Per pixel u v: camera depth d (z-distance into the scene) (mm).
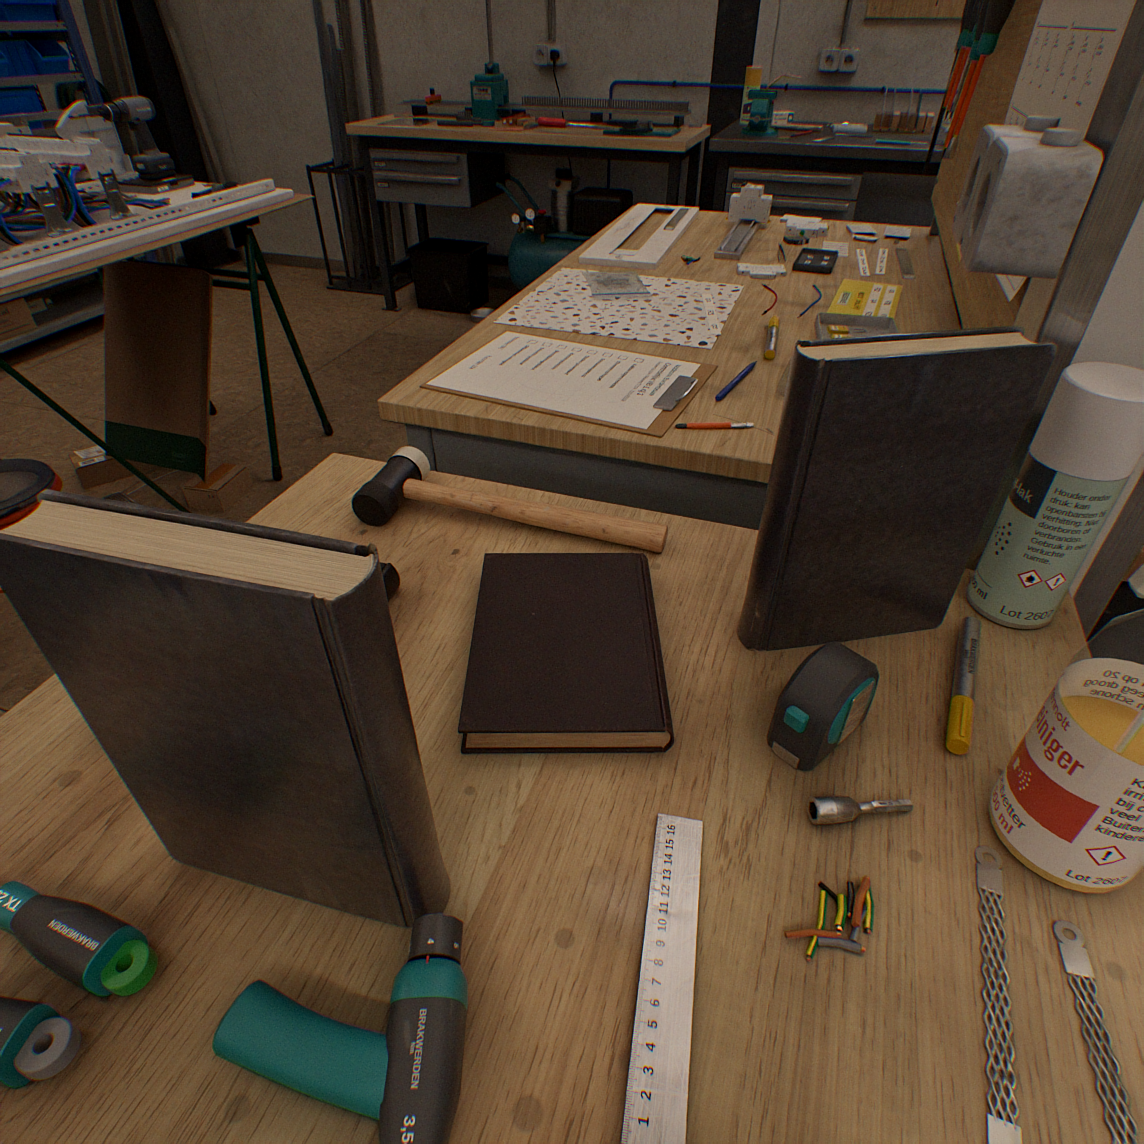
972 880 416
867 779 470
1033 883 414
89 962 349
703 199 3519
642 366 958
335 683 275
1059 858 398
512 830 440
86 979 348
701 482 830
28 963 378
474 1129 322
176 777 356
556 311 1139
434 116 3542
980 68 990
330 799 328
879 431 455
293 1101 330
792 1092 334
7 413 2840
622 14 3195
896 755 485
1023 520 541
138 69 3824
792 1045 349
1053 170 449
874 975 374
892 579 540
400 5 3455
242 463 2532
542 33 3334
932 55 2941
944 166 1428
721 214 1699
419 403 873
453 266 3644
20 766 476
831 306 1164
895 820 446
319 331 3580
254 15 3695
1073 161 444
